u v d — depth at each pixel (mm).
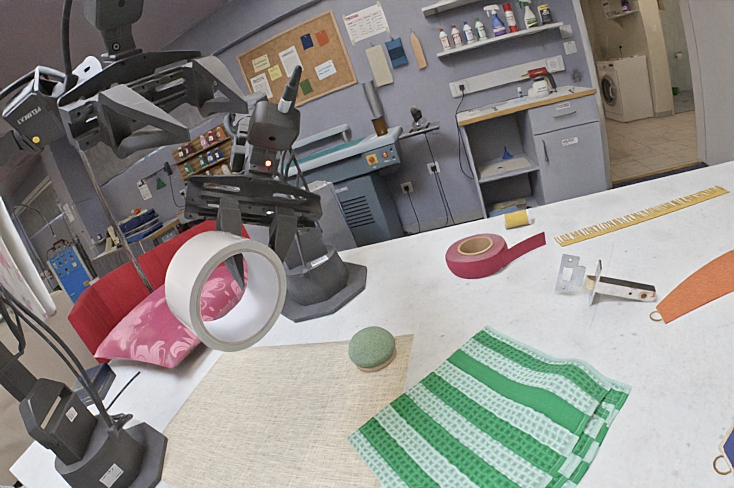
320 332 601
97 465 315
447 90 2359
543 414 294
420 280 654
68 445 302
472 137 2449
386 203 2510
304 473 337
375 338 465
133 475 354
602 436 261
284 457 365
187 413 484
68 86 235
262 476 344
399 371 450
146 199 3330
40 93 228
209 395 516
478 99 2343
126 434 389
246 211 379
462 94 2302
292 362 541
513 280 550
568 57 2074
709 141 1989
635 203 616
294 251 683
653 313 364
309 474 334
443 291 594
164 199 3276
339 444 365
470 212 2717
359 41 2314
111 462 333
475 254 597
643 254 472
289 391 477
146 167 3149
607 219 606
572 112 1756
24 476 379
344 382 463
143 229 2849
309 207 383
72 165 3097
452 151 2548
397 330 538
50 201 3691
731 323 286
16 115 222
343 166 2239
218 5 2223
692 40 1817
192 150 2909
